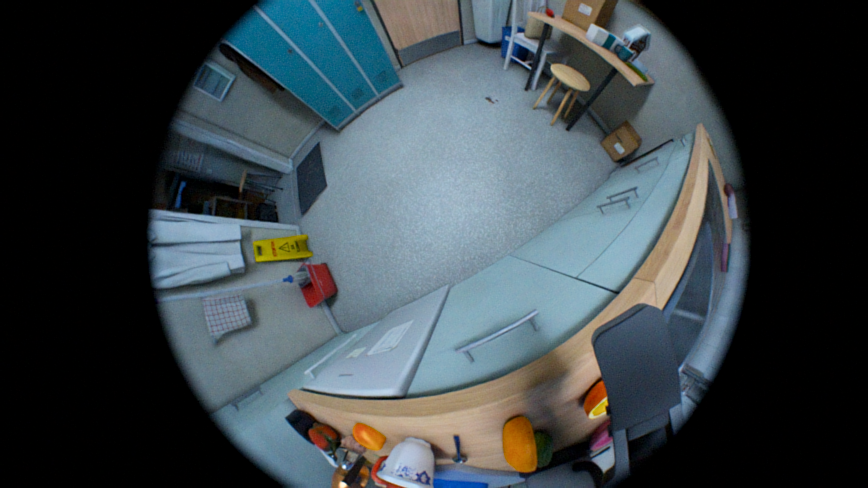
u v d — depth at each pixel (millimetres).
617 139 682
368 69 773
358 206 1136
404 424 109
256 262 631
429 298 840
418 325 487
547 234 706
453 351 269
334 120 1058
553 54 558
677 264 67
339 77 691
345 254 1137
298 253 1046
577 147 917
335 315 1142
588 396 70
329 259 1164
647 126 415
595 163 889
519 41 607
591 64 481
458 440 95
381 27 585
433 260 1036
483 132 1028
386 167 1117
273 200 1413
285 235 1026
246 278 500
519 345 191
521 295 346
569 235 482
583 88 499
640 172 368
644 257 128
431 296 866
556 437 75
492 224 996
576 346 107
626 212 272
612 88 491
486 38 883
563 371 92
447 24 765
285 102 706
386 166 1118
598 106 747
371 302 1089
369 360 335
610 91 529
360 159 1162
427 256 1043
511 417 93
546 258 453
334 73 630
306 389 218
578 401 81
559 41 513
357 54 586
